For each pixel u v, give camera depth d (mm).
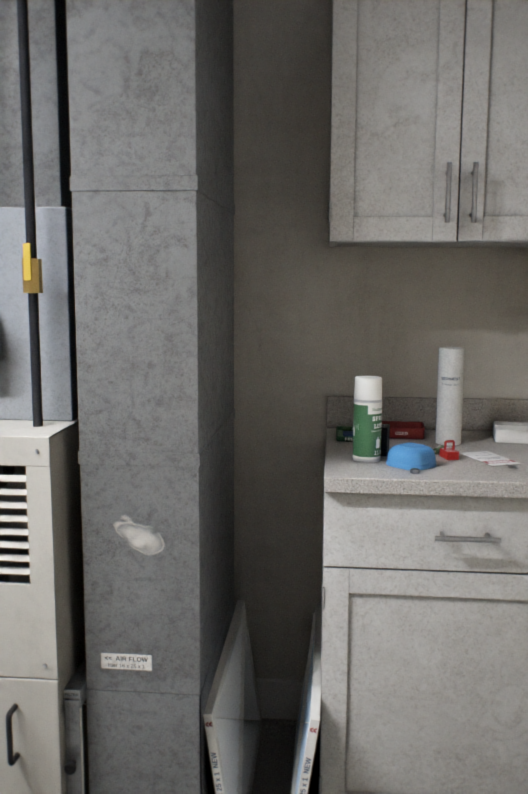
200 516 1641
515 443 2051
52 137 1672
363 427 1815
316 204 2196
